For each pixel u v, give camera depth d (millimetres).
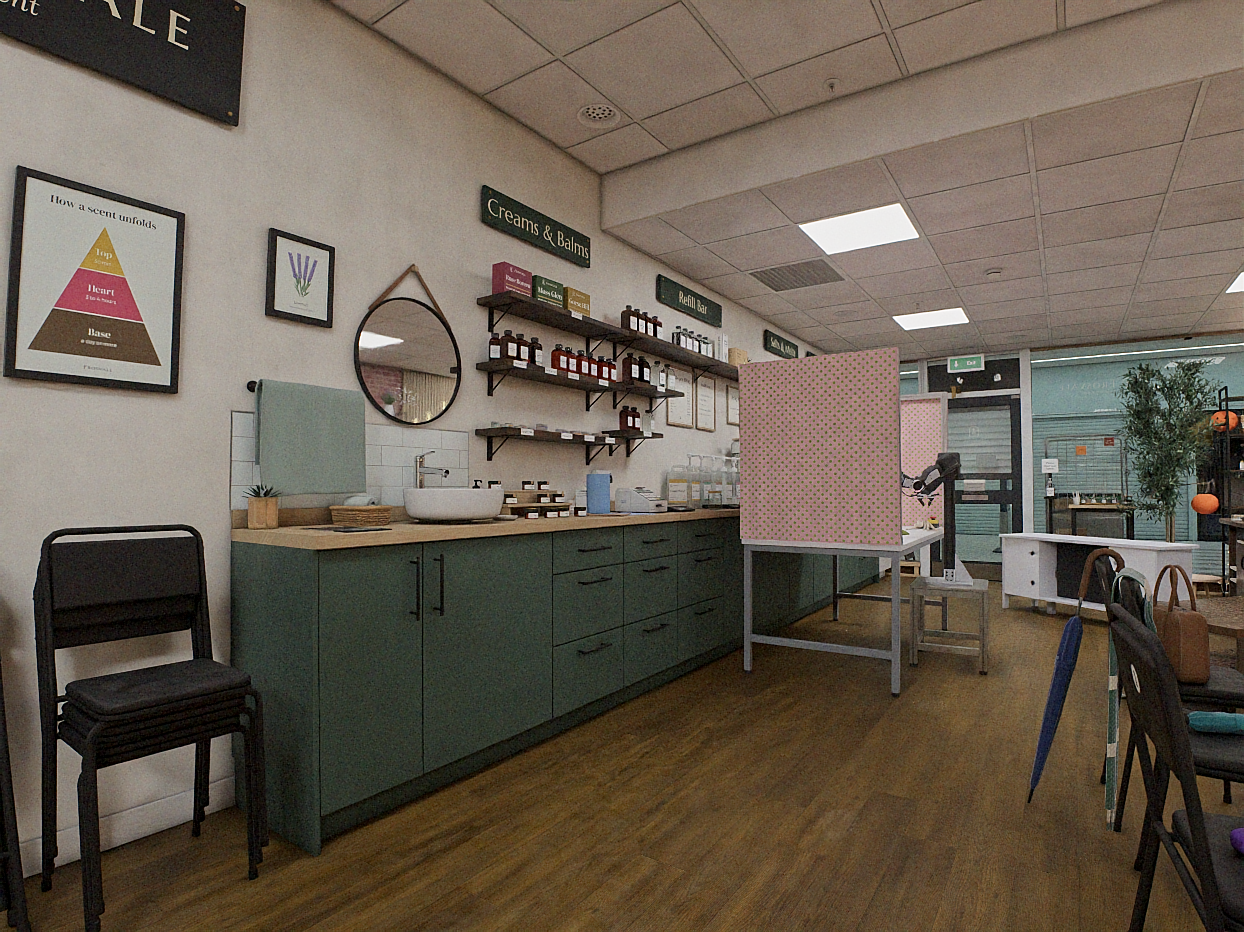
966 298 5093
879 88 2887
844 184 3188
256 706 1635
